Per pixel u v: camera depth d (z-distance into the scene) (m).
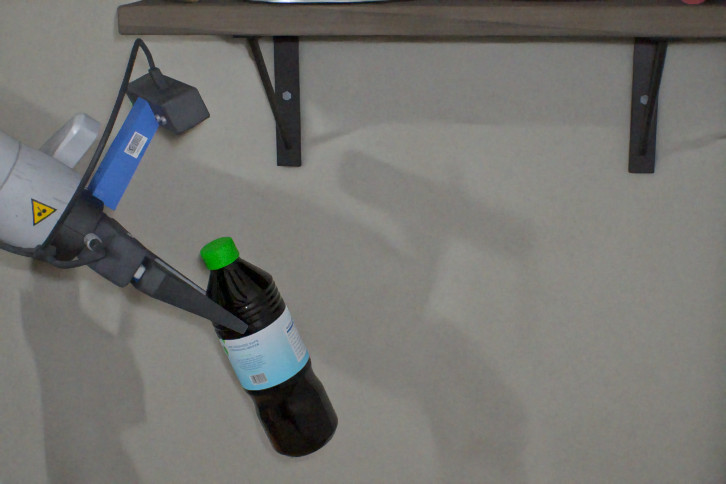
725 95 1.146
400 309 1.242
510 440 1.263
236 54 1.198
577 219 1.195
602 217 1.191
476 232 1.211
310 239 1.236
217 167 1.230
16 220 0.914
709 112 1.152
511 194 1.197
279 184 1.226
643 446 1.245
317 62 1.189
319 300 1.252
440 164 1.199
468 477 1.279
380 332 1.252
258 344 1.022
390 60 1.180
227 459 1.311
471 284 1.226
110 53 1.215
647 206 1.182
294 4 0.990
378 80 1.186
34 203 0.913
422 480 1.287
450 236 1.216
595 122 1.168
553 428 1.253
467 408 1.260
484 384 1.251
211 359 1.284
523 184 1.193
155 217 1.252
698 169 1.167
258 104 1.208
